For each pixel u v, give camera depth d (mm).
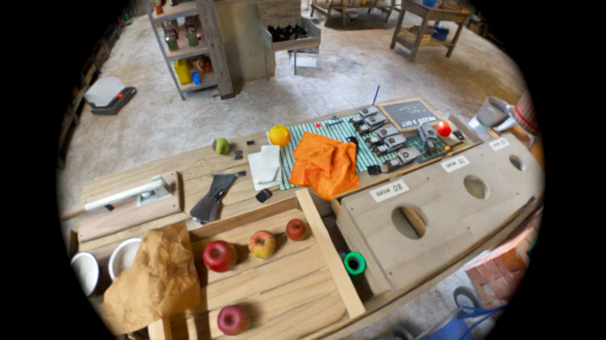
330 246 444
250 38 2084
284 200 539
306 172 655
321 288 479
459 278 1215
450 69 2839
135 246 507
